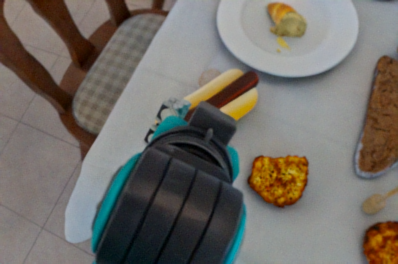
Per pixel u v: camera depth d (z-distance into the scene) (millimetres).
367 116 434
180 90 515
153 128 343
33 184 1397
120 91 844
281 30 478
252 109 486
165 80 523
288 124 471
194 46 522
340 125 454
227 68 504
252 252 453
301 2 487
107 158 521
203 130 251
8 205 1407
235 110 450
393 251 395
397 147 420
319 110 463
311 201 447
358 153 429
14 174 1425
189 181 169
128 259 172
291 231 447
